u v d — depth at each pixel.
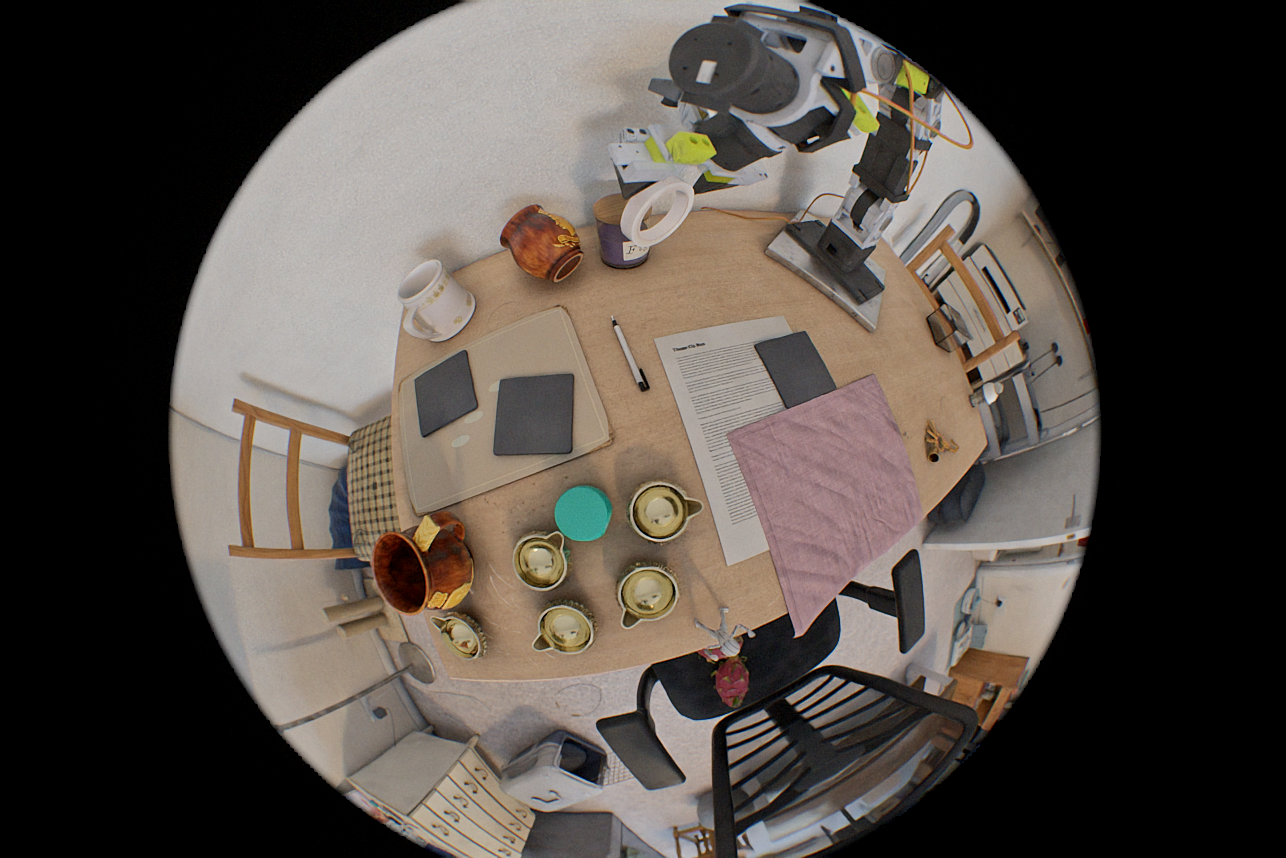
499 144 0.235
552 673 0.263
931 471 0.318
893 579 0.346
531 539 0.286
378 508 0.554
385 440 0.600
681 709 0.469
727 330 0.371
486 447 0.329
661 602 0.277
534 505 0.317
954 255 0.338
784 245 0.403
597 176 0.350
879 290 0.376
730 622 0.281
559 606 0.258
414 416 0.340
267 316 0.194
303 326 0.300
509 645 0.271
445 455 0.327
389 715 0.526
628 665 0.268
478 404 0.343
